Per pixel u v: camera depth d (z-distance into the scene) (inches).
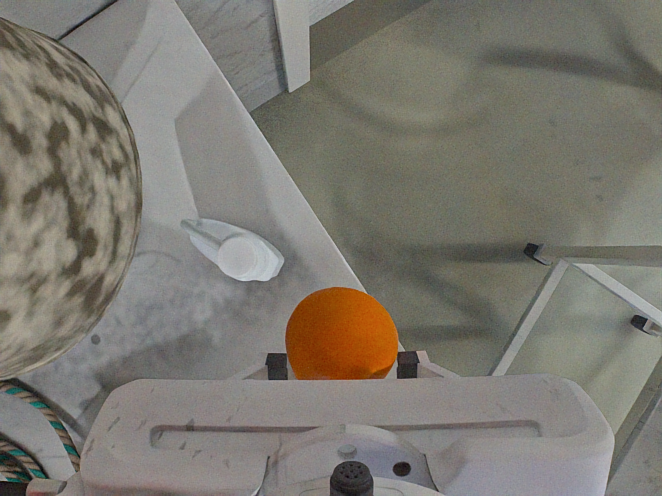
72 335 13.37
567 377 53.51
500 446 6.47
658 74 53.95
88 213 11.61
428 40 52.66
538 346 53.34
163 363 22.78
